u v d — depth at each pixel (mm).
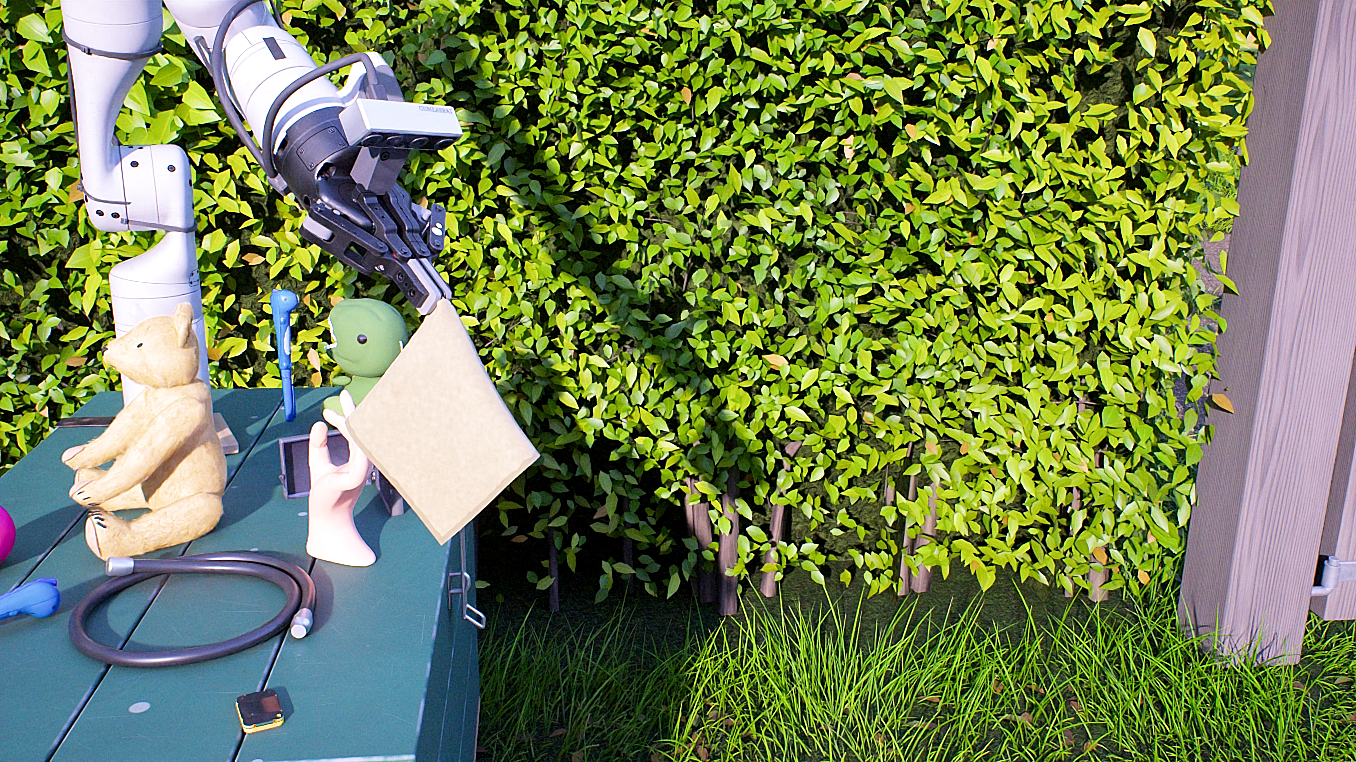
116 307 1318
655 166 1999
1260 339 1897
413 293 866
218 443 1186
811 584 2325
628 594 2275
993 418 2082
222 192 1932
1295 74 1797
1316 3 1745
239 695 895
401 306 2021
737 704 1918
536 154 1917
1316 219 1827
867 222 1900
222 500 1246
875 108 1810
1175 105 1822
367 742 840
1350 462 1996
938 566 2409
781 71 1859
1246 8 1839
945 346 1937
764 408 2020
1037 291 1960
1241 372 1951
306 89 904
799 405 2010
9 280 1849
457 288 1921
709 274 2030
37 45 1683
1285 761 1778
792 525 2353
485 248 1930
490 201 1892
